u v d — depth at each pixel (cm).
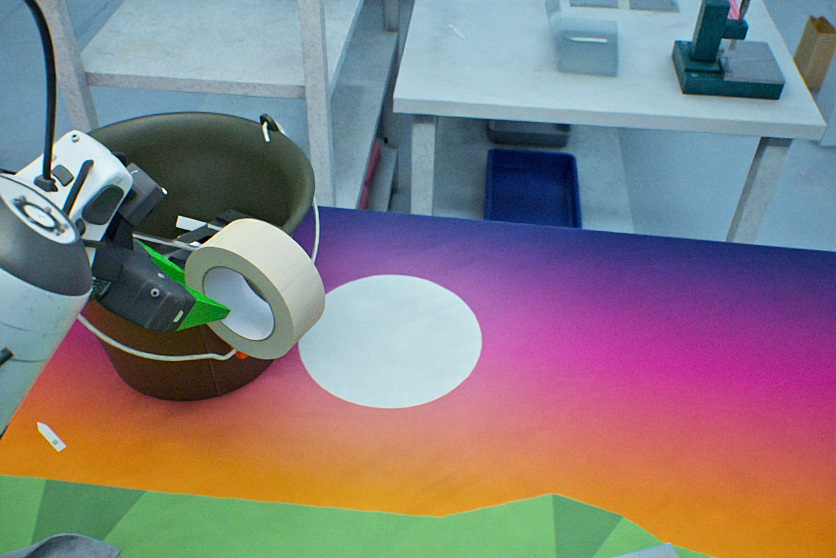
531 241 121.9
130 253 65.6
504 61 145.9
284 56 128.7
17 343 45.3
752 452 94.6
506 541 85.7
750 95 137.6
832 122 268.8
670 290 114.7
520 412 98.2
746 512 88.8
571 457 93.6
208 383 96.0
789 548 85.7
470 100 135.7
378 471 91.7
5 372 45.7
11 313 44.3
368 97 190.5
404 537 85.7
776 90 136.6
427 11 160.3
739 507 89.2
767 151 139.9
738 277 117.0
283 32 134.8
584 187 213.9
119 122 99.7
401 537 85.7
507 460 93.1
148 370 93.4
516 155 217.3
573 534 86.4
